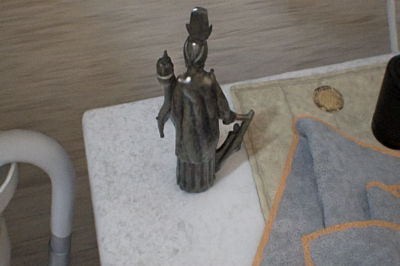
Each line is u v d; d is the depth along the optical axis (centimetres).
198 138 39.9
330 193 41.4
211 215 41.9
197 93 38.0
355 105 49.1
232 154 45.4
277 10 58.5
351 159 43.8
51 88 56.0
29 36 52.2
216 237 40.8
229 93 49.5
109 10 53.1
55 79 55.5
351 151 44.6
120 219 41.3
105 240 40.3
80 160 62.1
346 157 43.7
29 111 56.7
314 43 62.3
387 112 44.8
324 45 62.9
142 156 44.9
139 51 56.5
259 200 42.8
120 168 44.0
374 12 62.3
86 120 47.0
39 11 51.1
